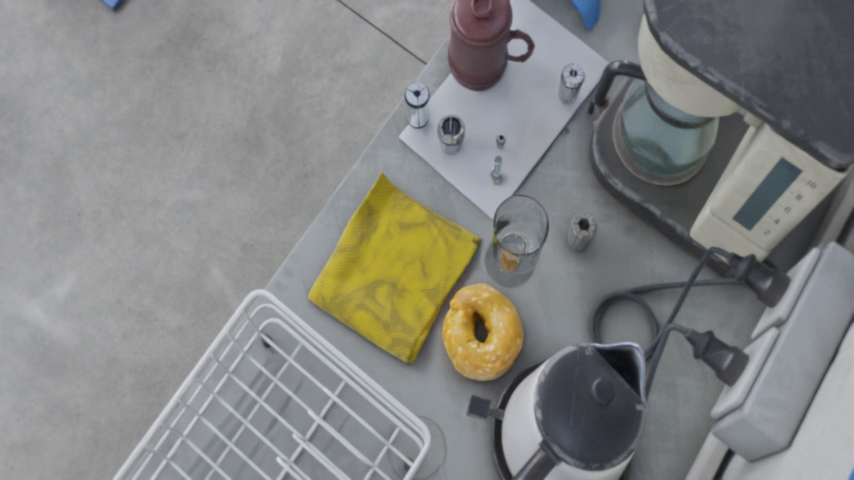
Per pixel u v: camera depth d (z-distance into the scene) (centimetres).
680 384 106.2
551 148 117.0
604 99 108.8
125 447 194.2
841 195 109.6
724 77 82.2
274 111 221.5
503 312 105.1
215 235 210.6
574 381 84.0
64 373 200.0
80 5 233.1
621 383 84.2
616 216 113.6
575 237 108.2
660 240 112.4
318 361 107.9
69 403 197.7
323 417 105.6
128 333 202.9
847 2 84.7
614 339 108.2
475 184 115.0
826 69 82.3
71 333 203.1
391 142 117.7
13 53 228.5
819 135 80.0
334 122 220.2
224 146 218.5
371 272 110.8
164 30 230.0
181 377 199.2
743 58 82.8
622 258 111.6
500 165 110.8
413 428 105.0
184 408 99.4
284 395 106.6
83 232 211.4
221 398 106.6
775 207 91.0
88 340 202.5
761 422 80.3
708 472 96.8
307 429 105.2
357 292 109.5
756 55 82.9
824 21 84.0
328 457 104.0
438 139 117.2
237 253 209.0
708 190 110.2
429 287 110.0
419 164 116.5
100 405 197.4
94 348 201.8
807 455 74.4
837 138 79.9
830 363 83.5
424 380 106.9
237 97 223.0
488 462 103.5
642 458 103.3
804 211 88.5
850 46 83.1
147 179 215.8
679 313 109.1
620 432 82.4
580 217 108.0
